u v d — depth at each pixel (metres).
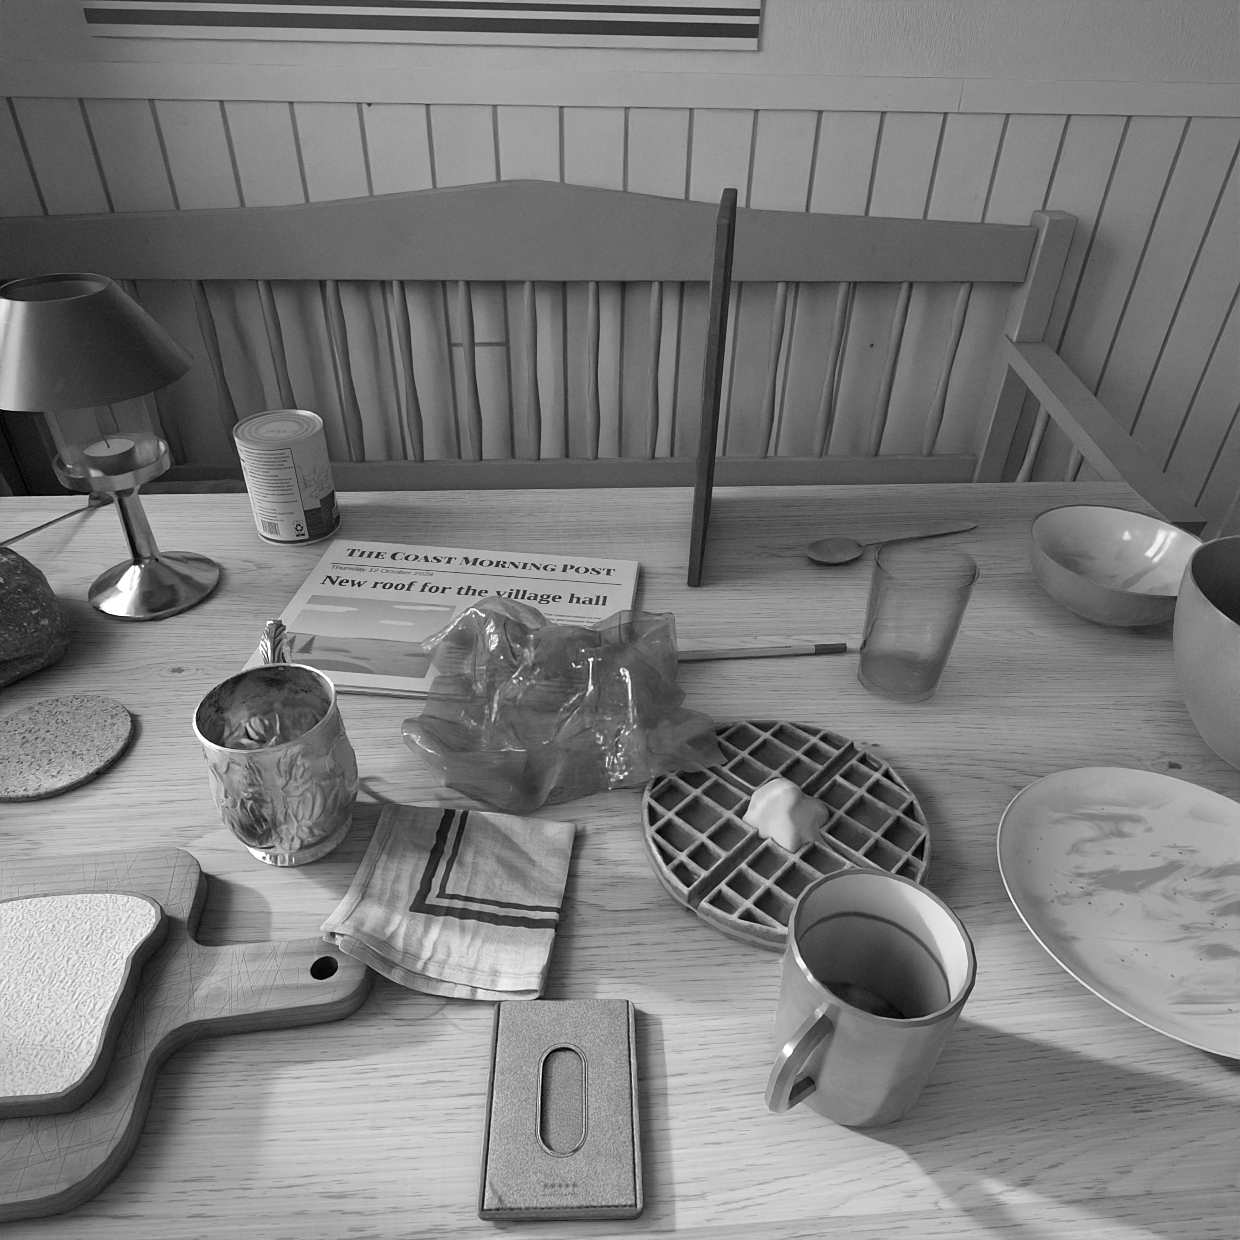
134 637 0.714
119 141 1.281
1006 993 0.479
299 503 0.809
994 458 1.597
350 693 0.665
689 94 1.294
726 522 0.886
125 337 0.624
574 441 1.601
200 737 0.480
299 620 0.724
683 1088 0.435
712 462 0.796
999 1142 0.418
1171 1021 0.454
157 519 0.866
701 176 1.363
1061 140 1.371
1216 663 0.568
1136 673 0.705
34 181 1.303
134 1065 0.420
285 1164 0.403
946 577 0.813
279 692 0.544
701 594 0.782
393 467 1.534
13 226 1.280
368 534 0.852
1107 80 1.328
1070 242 1.387
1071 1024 0.466
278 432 0.797
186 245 1.311
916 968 0.440
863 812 0.565
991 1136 0.420
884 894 0.432
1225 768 0.622
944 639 0.736
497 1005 0.461
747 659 0.709
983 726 0.651
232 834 0.555
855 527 0.883
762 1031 0.459
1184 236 1.469
